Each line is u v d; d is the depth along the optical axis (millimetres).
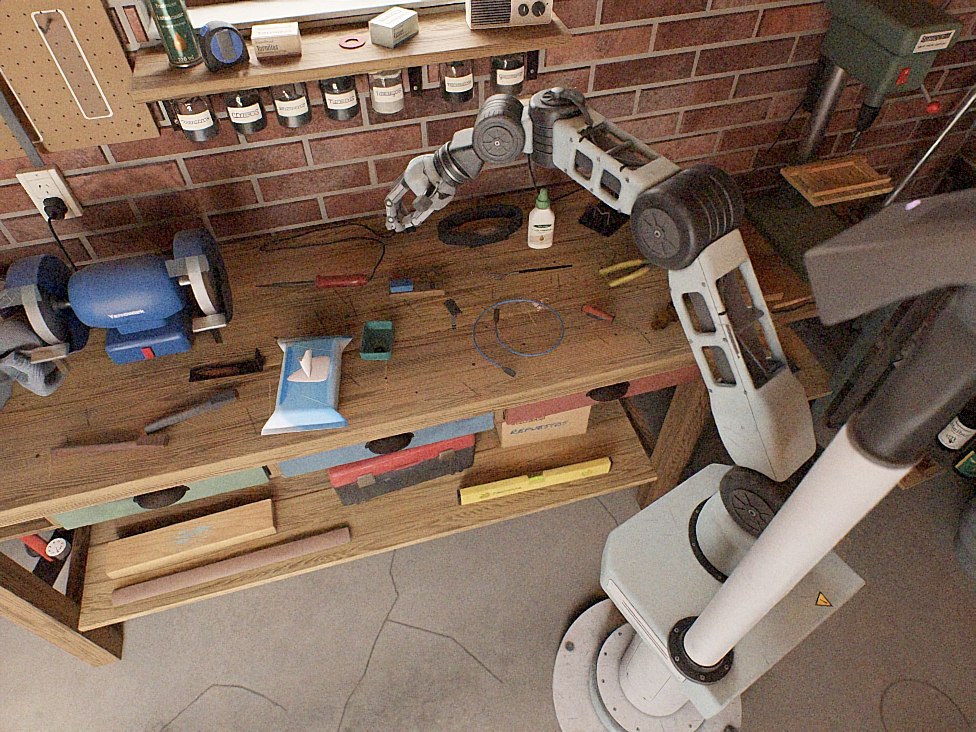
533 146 854
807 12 1461
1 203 1288
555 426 1843
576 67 1415
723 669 858
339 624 1788
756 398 756
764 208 1779
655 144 1625
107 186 1320
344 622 1791
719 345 755
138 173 1317
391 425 1171
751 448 791
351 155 1418
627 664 1467
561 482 1797
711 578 945
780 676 1693
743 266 758
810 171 1591
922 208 389
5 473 1101
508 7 1162
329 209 1507
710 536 927
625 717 1506
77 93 1157
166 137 1279
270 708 1653
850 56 1397
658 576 947
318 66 1095
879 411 436
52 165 1253
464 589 1849
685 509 1017
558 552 1919
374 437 1185
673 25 1395
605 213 1494
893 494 2036
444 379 1228
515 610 1809
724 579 942
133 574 1637
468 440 1710
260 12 1170
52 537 1949
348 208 1519
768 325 772
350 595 1840
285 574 1635
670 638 884
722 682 854
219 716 1641
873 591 1837
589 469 1778
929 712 1636
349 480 1653
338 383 1181
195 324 1187
